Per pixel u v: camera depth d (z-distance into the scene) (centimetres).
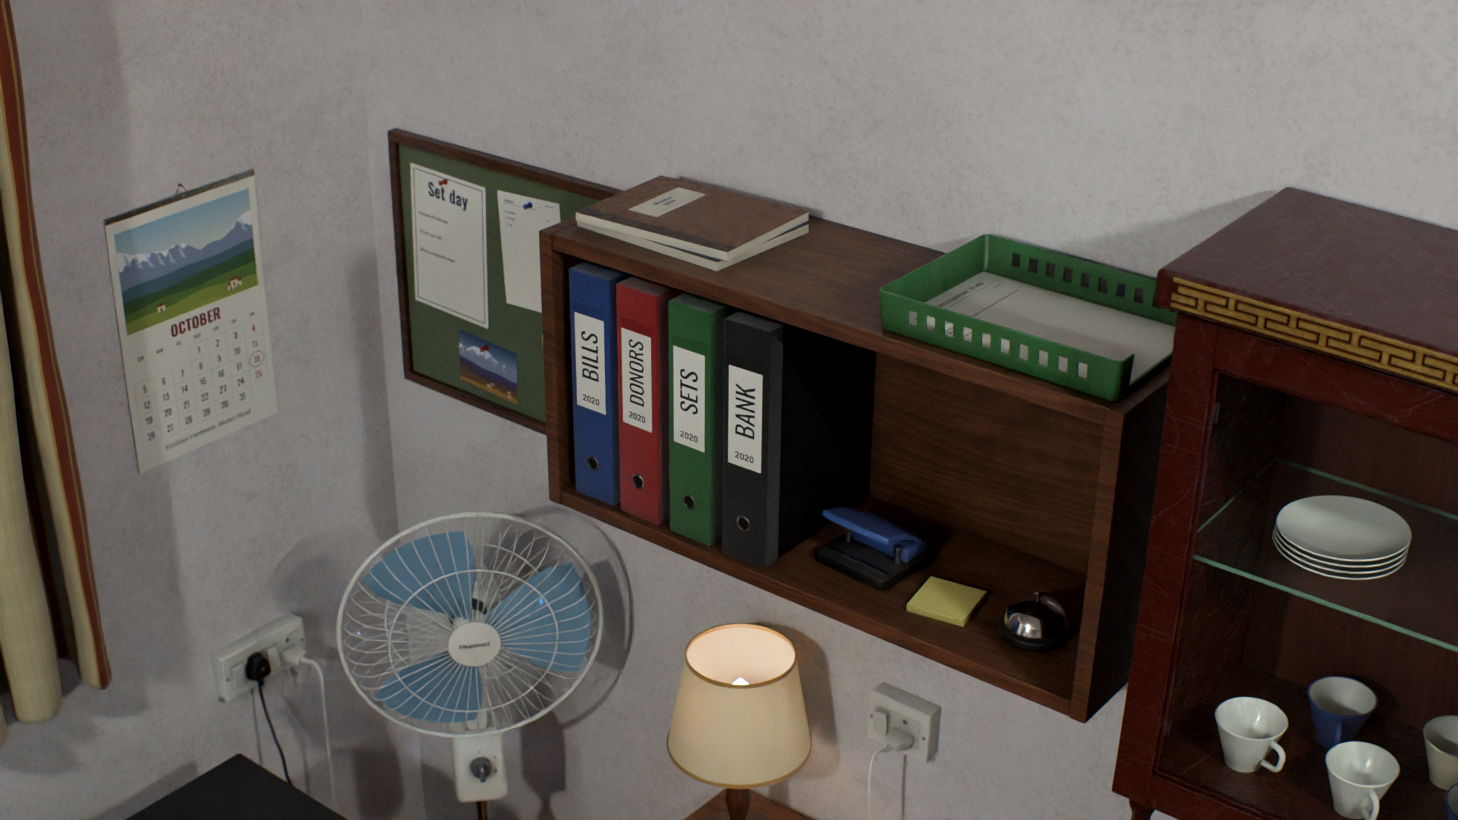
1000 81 216.6
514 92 271.0
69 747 281.6
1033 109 215.0
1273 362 168.7
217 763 308.7
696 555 239.4
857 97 231.1
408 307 302.7
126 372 270.9
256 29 272.2
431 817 356.5
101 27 250.3
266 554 304.8
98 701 284.0
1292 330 164.9
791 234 234.0
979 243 221.7
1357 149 189.8
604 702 307.2
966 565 234.6
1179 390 176.6
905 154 229.4
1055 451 228.9
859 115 231.9
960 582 230.8
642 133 257.2
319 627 319.7
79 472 253.2
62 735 279.8
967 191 225.2
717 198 241.4
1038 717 246.6
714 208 237.9
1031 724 247.8
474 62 274.4
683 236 228.7
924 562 233.7
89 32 248.9
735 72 242.6
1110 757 240.7
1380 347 159.6
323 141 289.4
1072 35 208.0
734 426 228.6
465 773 291.5
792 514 236.0
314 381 302.7
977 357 201.0
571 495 251.7
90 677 264.3
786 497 233.6
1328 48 188.0
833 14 229.0
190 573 292.5
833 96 233.5
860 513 234.7
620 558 291.6
